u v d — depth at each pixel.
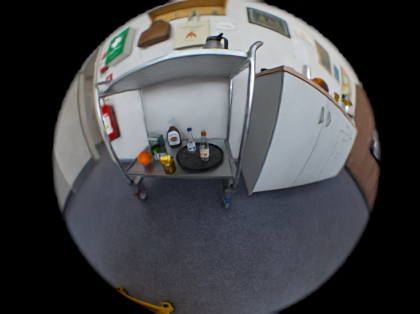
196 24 0.238
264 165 0.545
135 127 0.802
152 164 0.602
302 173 0.618
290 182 0.673
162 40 0.319
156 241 0.432
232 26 0.275
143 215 0.565
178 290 0.179
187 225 0.563
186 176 0.512
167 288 0.171
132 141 0.895
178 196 0.748
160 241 0.440
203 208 0.677
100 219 0.370
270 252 0.386
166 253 0.382
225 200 0.596
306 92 0.277
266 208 0.660
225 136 0.926
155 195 0.730
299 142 0.450
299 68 0.448
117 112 0.658
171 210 0.641
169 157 0.505
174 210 0.645
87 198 0.441
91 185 0.612
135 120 0.758
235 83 0.638
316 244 0.296
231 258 0.391
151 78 0.366
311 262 0.192
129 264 0.213
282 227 0.514
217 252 0.426
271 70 0.313
